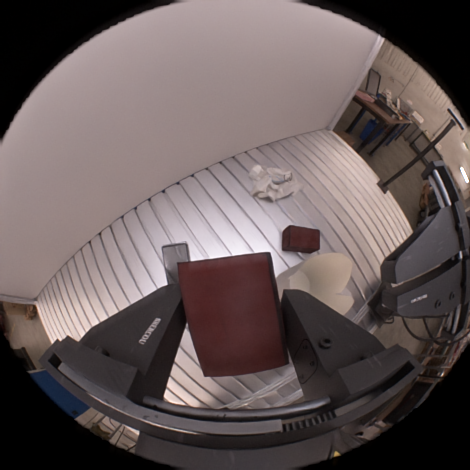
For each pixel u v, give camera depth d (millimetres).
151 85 147
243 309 84
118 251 360
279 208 432
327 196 462
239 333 80
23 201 102
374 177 534
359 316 341
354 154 559
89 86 74
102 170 232
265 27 81
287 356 77
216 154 422
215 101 251
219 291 85
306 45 134
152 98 173
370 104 692
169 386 263
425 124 1576
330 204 455
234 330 80
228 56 149
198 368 294
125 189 322
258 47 138
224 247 402
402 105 1876
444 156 1542
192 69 153
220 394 270
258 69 201
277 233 411
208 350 75
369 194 496
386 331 1034
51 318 247
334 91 340
